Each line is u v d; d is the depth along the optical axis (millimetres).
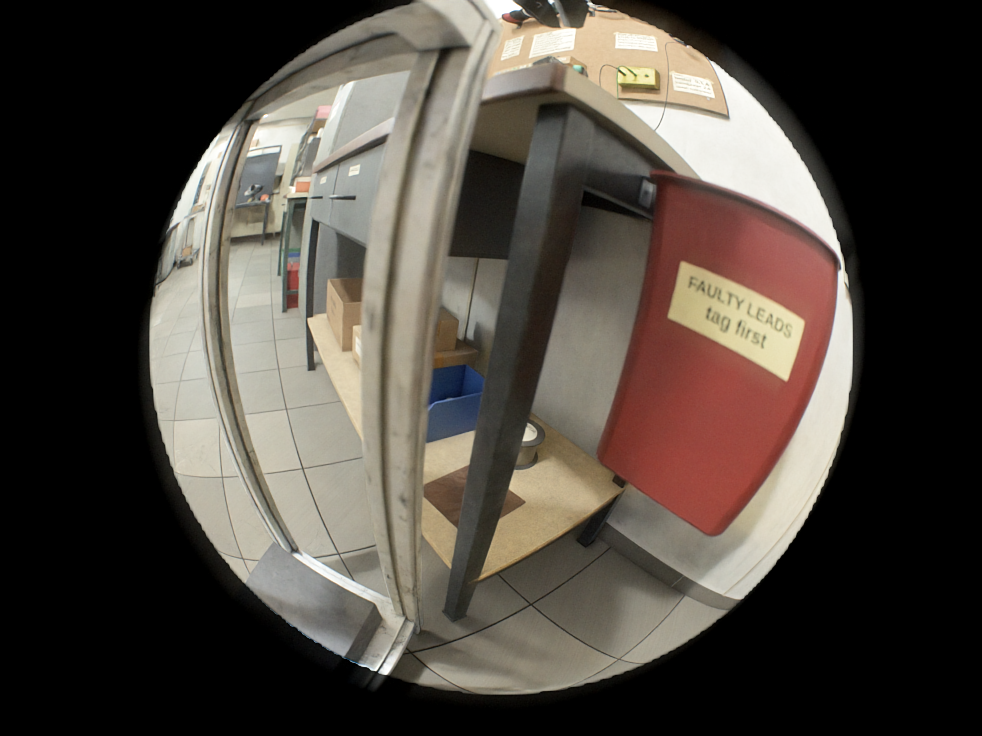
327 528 679
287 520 640
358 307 1054
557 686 276
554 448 828
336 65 145
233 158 198
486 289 1126
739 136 417
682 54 385
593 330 823
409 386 215
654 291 274
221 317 278
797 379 169
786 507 385
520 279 269
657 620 496
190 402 821
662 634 425
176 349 1062
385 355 219
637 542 734
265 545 514
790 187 350
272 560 323
